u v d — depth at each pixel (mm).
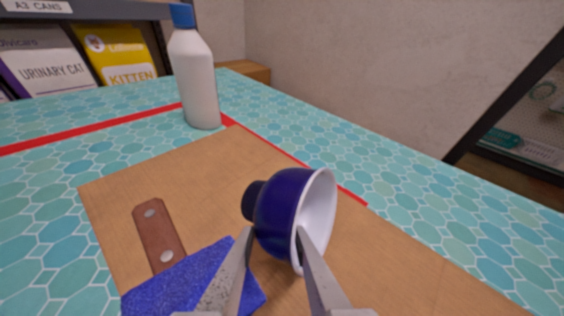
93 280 186
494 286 215
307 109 520
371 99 1055
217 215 246
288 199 114
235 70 1258
